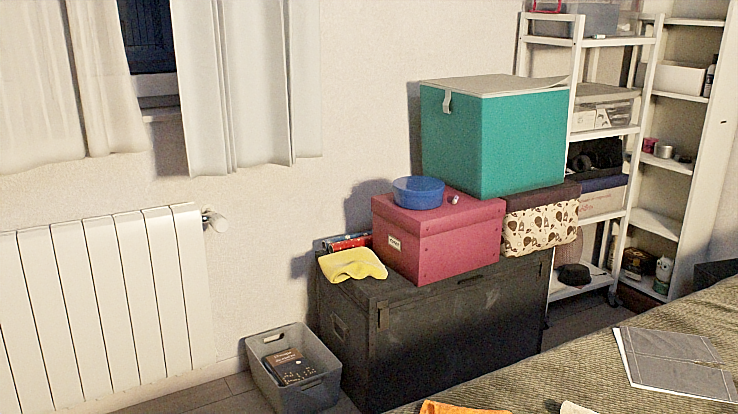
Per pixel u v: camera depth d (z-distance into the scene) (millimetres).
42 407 1667
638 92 2218
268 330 2118
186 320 1840
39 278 1555
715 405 1054
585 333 2358
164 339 1792
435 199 1775
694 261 2334
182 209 1722
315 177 2020
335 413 1902
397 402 1901
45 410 1680
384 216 1844
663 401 1064
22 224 1603
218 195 1862
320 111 1716
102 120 1511
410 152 2191
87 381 1710
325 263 1836
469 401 1057
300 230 2055
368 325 1737
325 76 1921
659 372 1138
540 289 2094
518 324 2093
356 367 1872
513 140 1834
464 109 1815
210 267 1926
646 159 2330
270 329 2121
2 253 1502
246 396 1979
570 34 2079
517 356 2149
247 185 1901
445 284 1844
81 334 1658
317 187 2036
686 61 2300
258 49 1583
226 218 1900
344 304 1871
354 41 1934
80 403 1838
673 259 2364
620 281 2571
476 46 2193
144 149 1575
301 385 1812
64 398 1691
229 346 2056
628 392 1087
